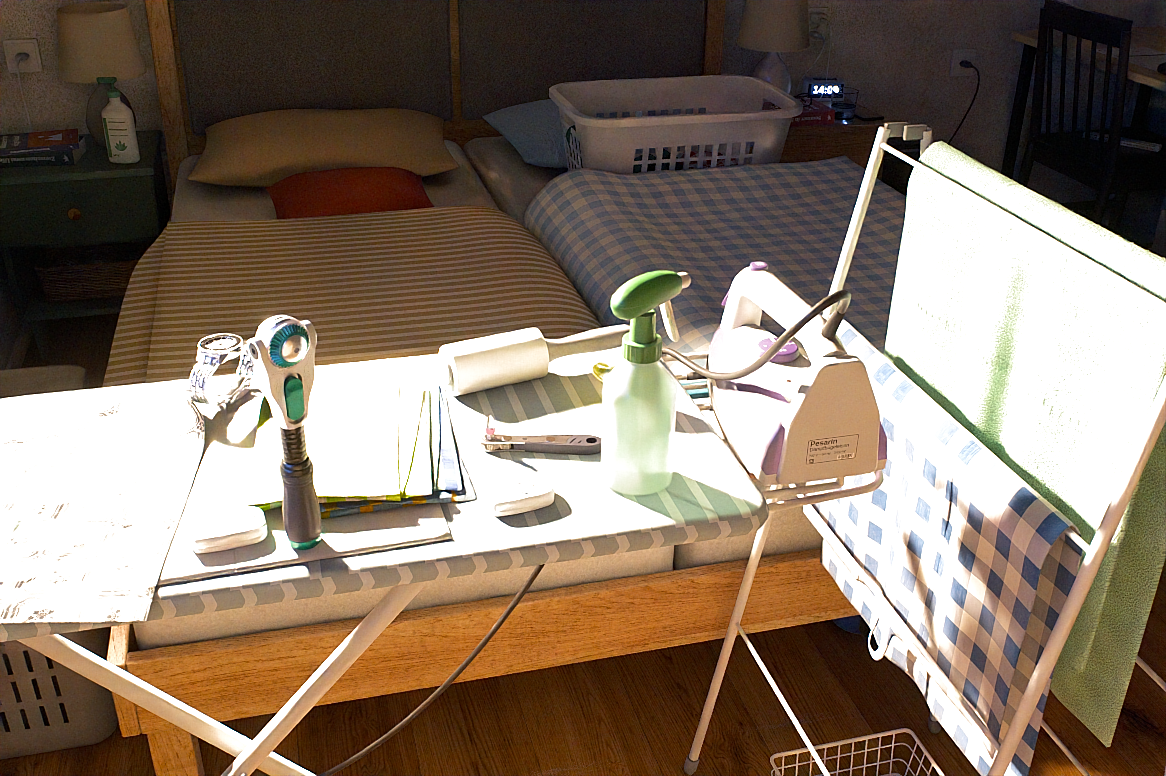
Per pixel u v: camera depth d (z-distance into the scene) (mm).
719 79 2965
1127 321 1092
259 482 993
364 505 965
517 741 1942
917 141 3955
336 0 3170
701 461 1059
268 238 2277
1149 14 3964
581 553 953
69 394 1155
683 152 2950
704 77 2954
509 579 1694
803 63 3718
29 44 3101
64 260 3203
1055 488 1235
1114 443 1129
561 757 1911
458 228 2345
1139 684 2082
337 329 1915
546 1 3314
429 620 1650
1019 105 3810
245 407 1133
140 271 2158
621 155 2635
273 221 2366
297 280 2095
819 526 1596
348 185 2601
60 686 1838
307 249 2231
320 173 2684
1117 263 1113
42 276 3110
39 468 1024
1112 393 1128
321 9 3169
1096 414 1159
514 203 2881
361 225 2354
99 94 3056
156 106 3269
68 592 869
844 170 2609
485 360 1146
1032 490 1153
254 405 1137
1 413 1115
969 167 1349
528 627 1703
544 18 3337
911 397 1342
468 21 3288
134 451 1054
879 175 3545
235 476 1022
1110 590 1234
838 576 1646
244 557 914
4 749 1872
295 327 839
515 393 1171
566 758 1909
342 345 1863
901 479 1376
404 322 1945
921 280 1436
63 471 1020
